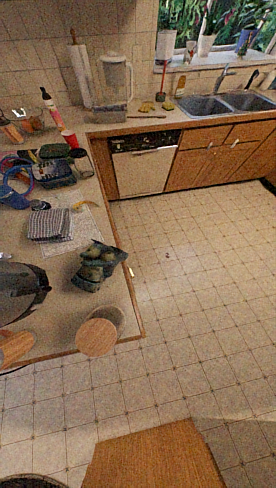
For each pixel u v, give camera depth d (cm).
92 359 102.2
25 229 52.2
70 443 83.8
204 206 168.3
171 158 117.5
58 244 48.5
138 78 96.1
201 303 118.4
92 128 86.9
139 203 172.4
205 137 104.2
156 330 109.9
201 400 91.3
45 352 34.7
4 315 25.5
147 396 92.7
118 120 88.3
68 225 47.4
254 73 98.8
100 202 57.9
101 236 49.7
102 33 76.1
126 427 86.4
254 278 127.4
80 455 81.6
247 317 113.0
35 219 45.6
